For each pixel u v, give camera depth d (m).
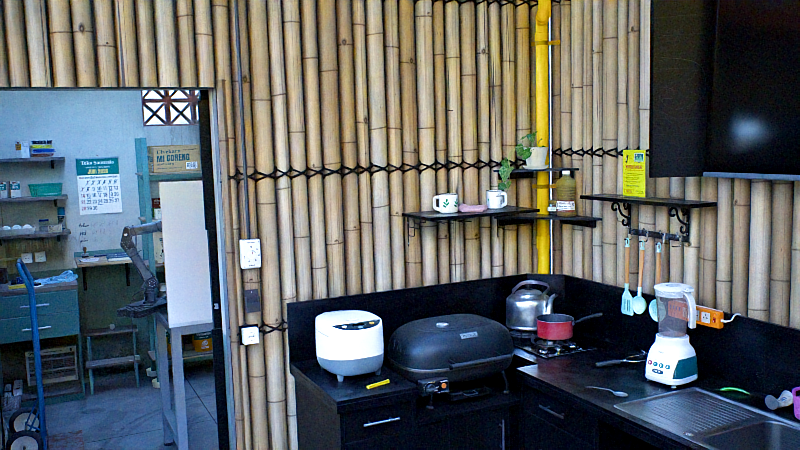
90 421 5.066
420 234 3.908
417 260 3.891
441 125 3.885
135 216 5.940
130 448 4.594
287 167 3.554
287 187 3.559
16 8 3.013
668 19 3.038
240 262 3.482
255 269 3.529
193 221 4.011
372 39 3.676
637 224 3.639
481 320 3.551
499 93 4.013
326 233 3.693
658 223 3.486
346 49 3.620
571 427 3.136
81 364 5.452
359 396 3.107
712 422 2.738
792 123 2.642
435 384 3.307
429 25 3.796
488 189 4.043
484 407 3.368
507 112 4.048
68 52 3.110
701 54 3.043
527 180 4.135
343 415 3.102
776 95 2.696
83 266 5.438
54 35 3.082
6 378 5.628
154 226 4.279
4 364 5.614
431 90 3.838
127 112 5.844
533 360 3.529
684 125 3.081
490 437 3.427
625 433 3.052
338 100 3.662
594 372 3.325
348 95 3.646
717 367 3.196
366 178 3.732
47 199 5.460
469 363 3.299
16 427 4.767
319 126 3.610
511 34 4.006
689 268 3.342
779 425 2.712
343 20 3.603
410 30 3.756
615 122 3.717
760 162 2.761
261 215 3.529
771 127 2.717
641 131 3.538
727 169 2.891
